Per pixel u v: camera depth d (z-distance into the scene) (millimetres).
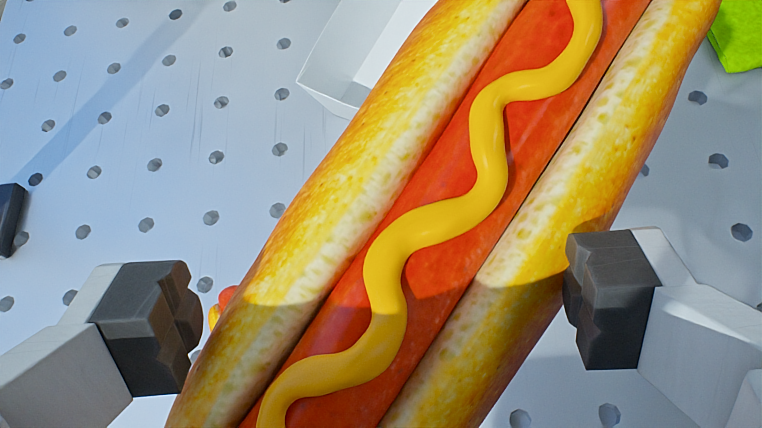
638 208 381
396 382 98
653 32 108
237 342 100
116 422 374
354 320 96
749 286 351
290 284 101
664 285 85
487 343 99
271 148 443
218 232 420
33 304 418
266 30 494
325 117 448
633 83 106
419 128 105
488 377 102
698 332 81
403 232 96
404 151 104
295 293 100
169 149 457
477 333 98
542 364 350
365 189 103
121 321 89
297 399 93
